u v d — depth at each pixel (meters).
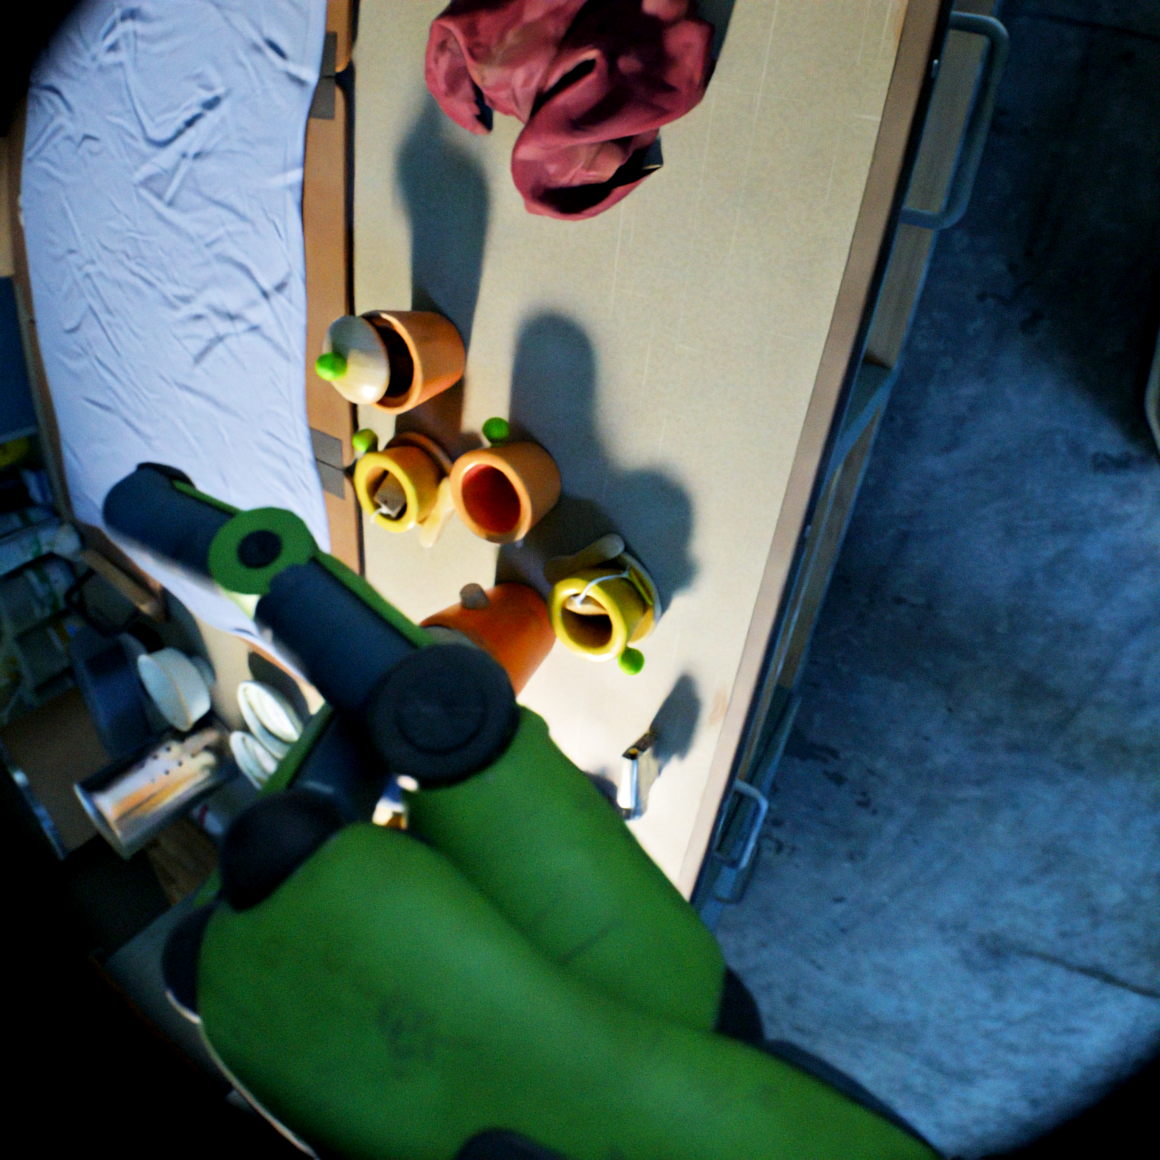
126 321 0.539
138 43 0.421
